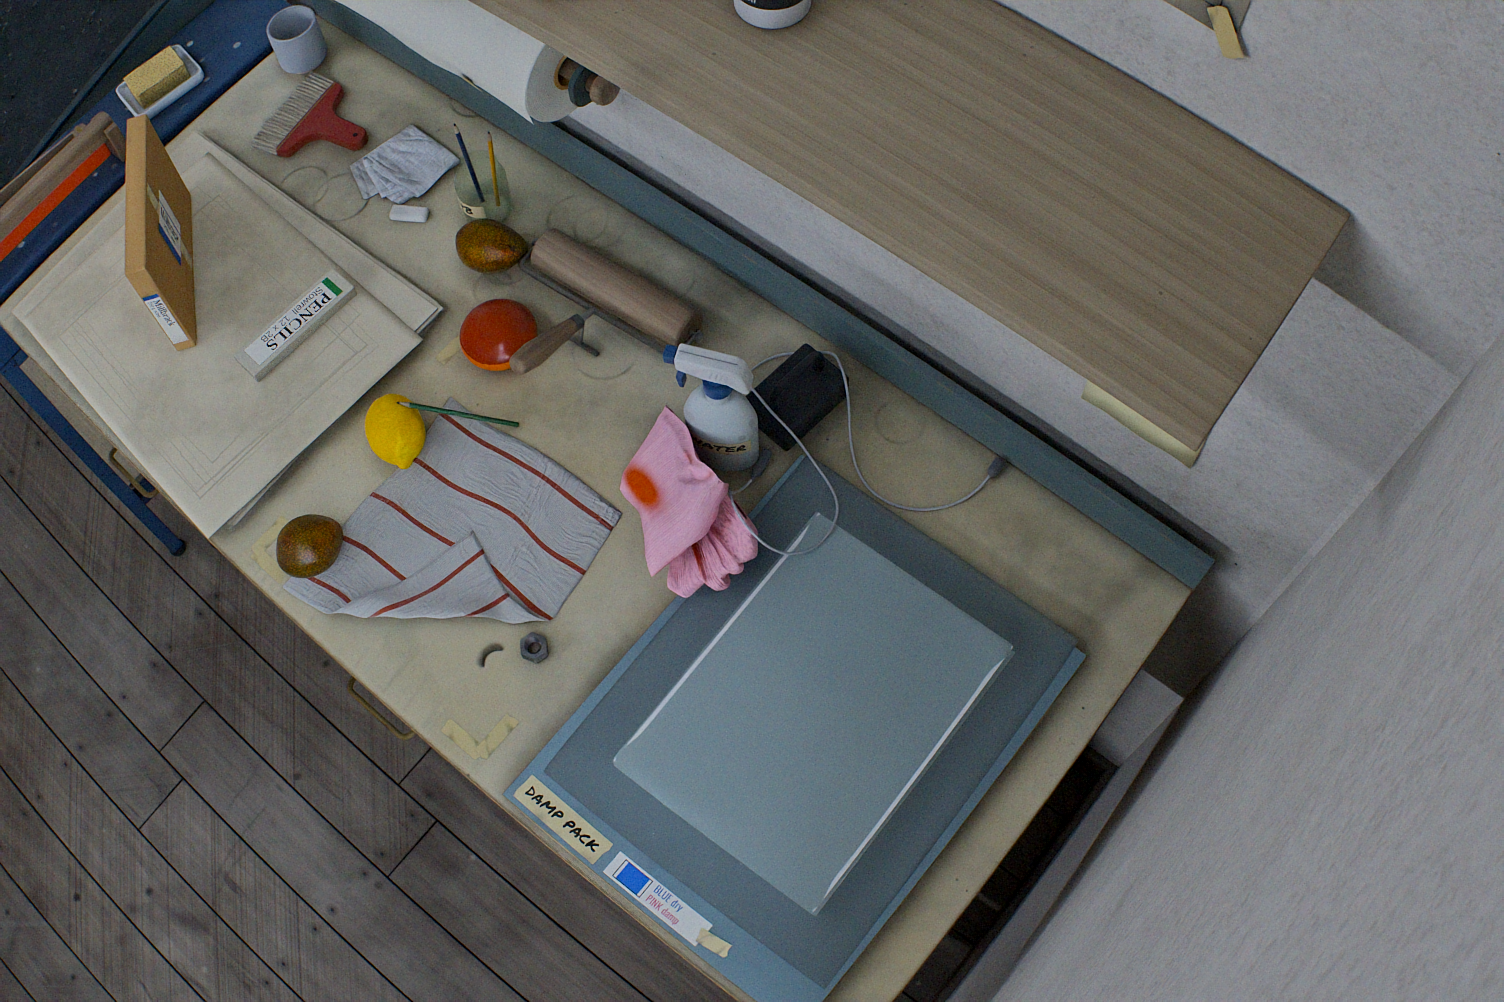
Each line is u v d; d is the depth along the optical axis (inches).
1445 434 38.71
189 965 88.96
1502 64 31.72
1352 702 27.18
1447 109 34.39
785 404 64.95
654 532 60.62
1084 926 45.56
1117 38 41.82
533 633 61.61
